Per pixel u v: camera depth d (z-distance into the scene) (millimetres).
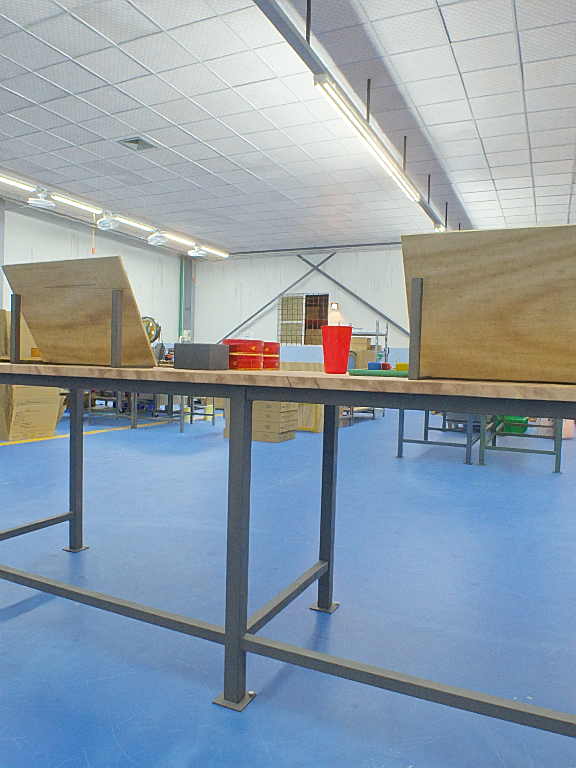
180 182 9644
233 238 14027
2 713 1249
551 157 7910
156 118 7047
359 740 1207
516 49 5200
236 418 1299
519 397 1009
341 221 11999
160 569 2185
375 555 2424
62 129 7445
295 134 7456
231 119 7042
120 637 1633
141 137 7670
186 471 4133
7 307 11773
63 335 1690
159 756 1136
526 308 1104
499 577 2194
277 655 1277
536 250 1038
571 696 1382
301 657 1250
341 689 1404
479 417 7157
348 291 15276
